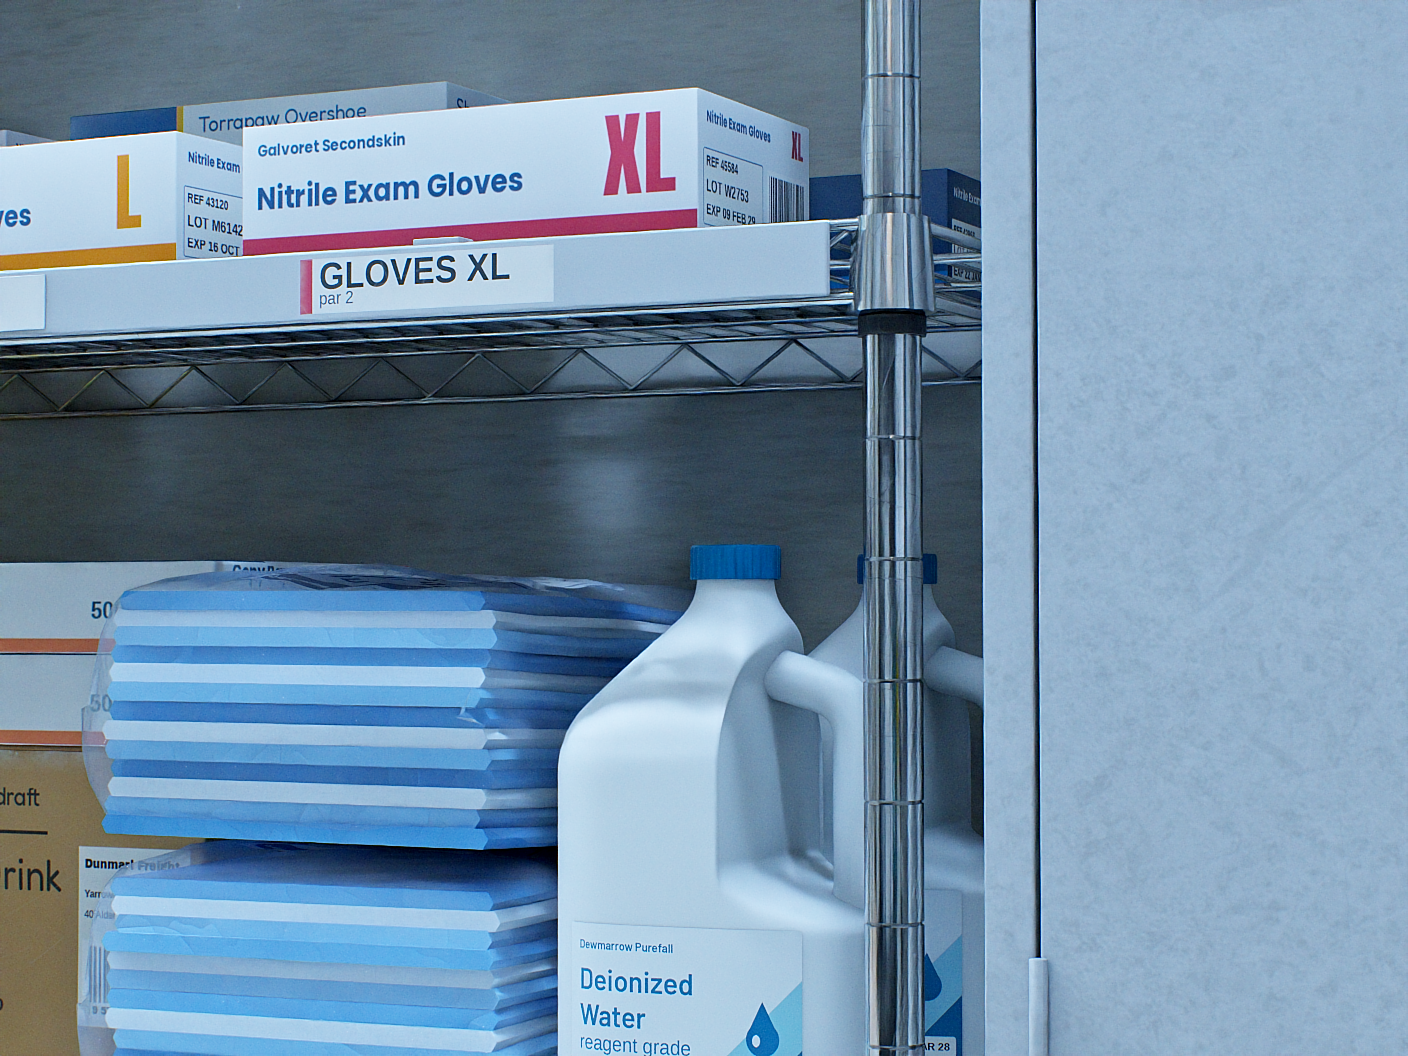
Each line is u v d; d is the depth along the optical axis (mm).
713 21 1780
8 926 1691
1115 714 1191
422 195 1360
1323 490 1159
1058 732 1201
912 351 1242
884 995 1232
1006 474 1213
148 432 1943
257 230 1398
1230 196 1177
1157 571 1186
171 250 1412
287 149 1392
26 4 1994
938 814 1564
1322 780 1156
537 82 1829
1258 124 1173
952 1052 1484
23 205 1454
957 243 1293
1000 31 1220
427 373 1856
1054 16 1210
